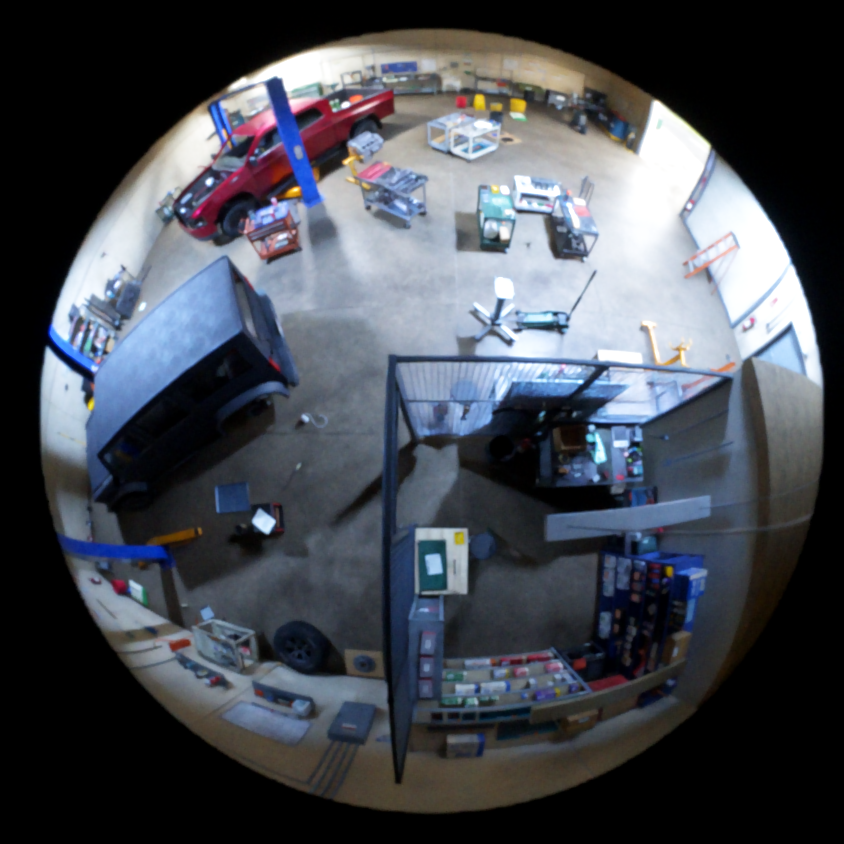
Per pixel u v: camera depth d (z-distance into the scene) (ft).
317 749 6.029
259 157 14.994
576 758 4.887
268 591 13.525
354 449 15.140
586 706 4.605
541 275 17.272
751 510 6.018
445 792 4.125
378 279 17.369
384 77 22.184
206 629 12.810
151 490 14.120
